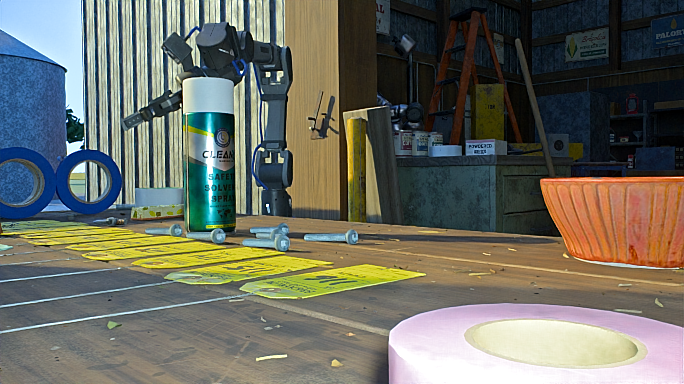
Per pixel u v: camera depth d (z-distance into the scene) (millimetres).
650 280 370
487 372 117
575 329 154
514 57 9628
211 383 195
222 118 672
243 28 3045
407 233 675
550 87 9306
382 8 7219
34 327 267
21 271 432
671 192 383
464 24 5374
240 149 3126
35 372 208
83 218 977
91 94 4631
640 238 404
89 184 4709
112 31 4296
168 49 1021
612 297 322
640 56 8493
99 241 627
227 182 678
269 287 355
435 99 5364
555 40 9383
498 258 470
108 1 4344
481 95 4795
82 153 1063
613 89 8596
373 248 545
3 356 227
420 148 2921
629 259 416
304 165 2655
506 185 2470
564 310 169
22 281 390
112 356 225
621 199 394
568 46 9228
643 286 352
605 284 360
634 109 8108
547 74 9496
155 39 3807
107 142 4376
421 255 502
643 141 7886
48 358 224
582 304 306
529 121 9584
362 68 2578
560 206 441
